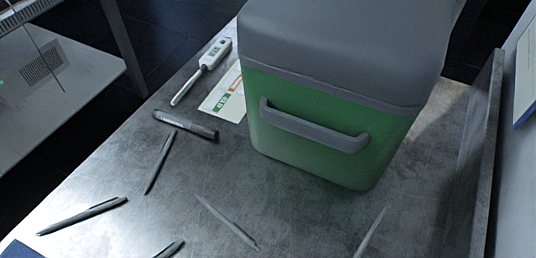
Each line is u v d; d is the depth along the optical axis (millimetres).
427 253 476
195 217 518
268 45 399
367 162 471
